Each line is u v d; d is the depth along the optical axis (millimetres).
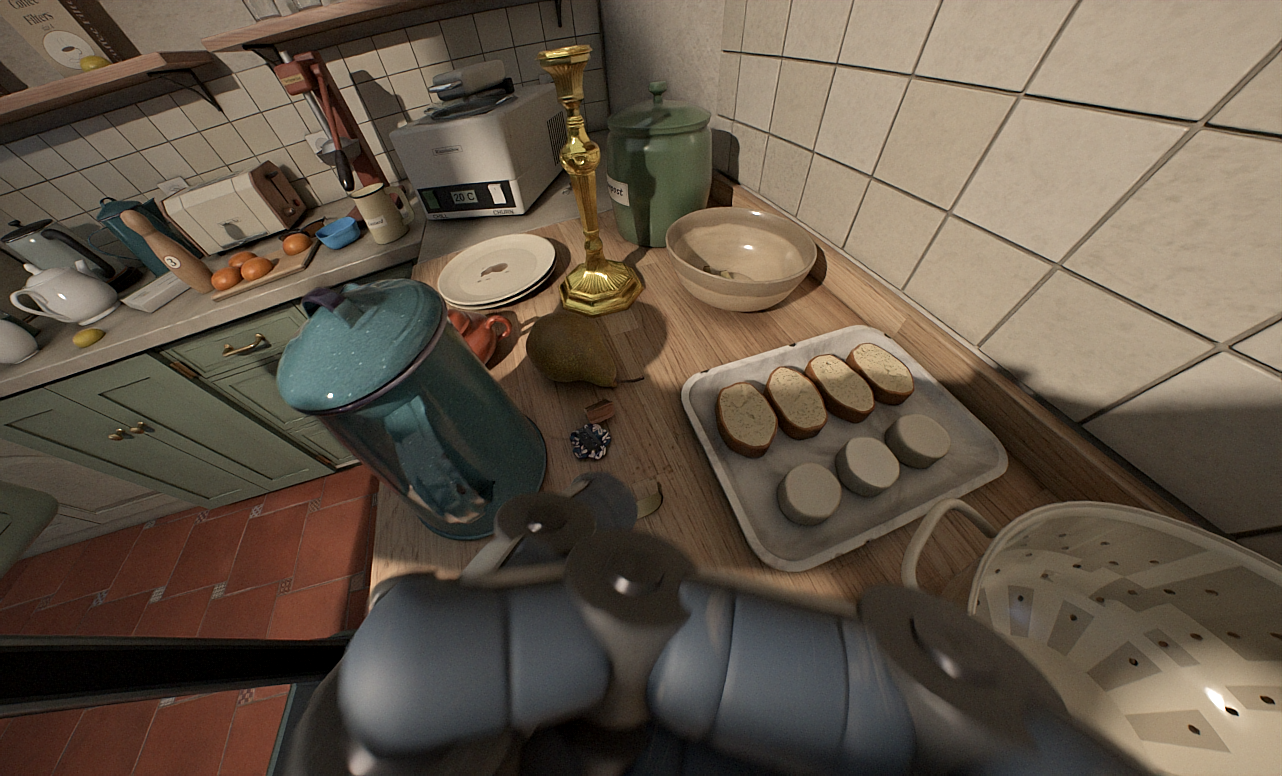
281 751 608
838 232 432
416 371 183
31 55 619
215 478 1073
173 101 751
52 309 672
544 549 52
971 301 298
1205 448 176
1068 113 196
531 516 59
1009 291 264
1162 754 142
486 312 507
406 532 302
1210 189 152
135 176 822
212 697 860
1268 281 143
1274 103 128
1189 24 142
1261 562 127
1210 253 158
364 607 1019
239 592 1068
